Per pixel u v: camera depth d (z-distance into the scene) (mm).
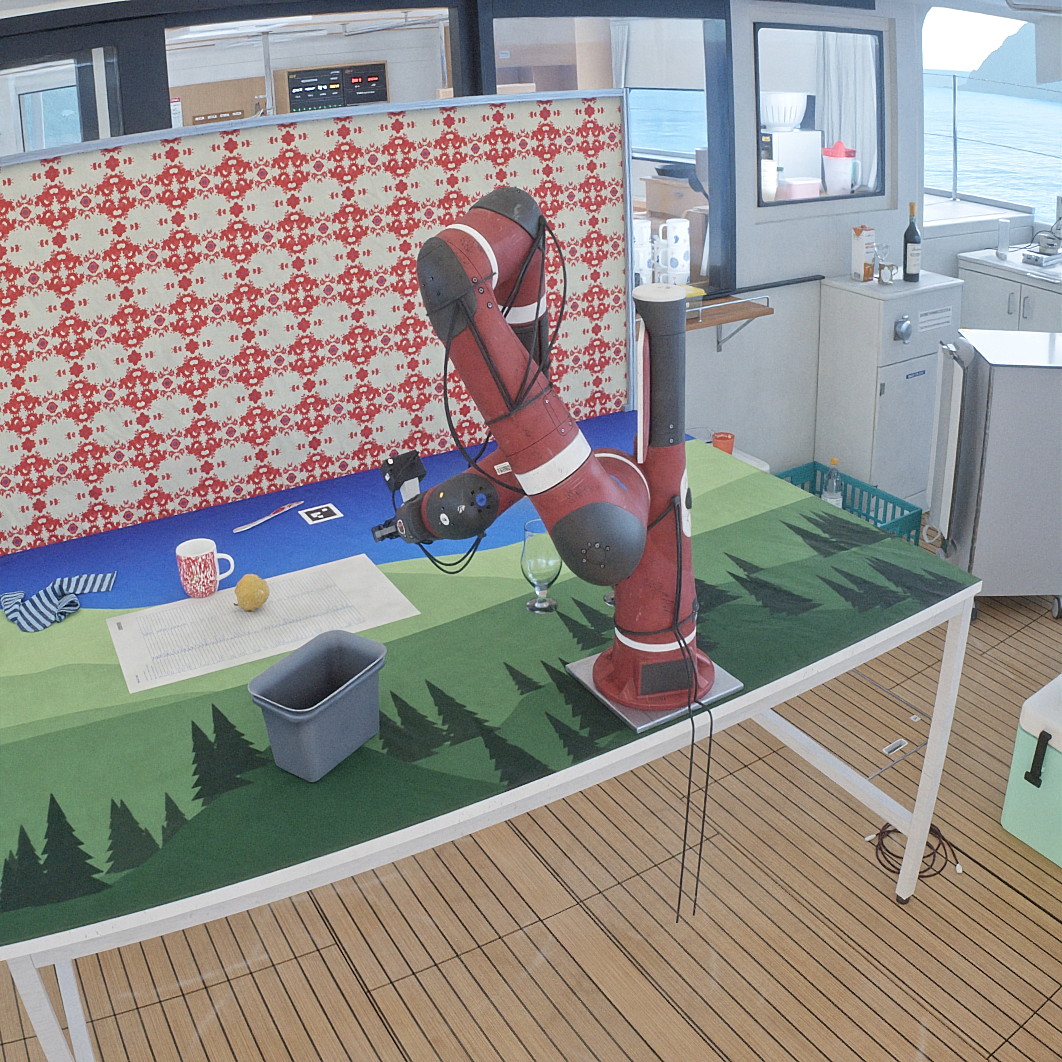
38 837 1424
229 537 2390
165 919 1315
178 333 2420
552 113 2676
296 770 1543
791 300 3938
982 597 3445
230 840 1419
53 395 2328
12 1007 2072
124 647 1945
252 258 2448
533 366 1386
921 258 4249
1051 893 2082
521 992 2109
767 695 1685
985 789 2498
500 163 2653
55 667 1883
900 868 2292
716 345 3817
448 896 2415
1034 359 3033
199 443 2513
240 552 2312
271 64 7284
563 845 2554
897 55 3897
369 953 2252
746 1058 1853
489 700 1715
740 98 3584
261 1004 2113
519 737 1612
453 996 2114
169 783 1548
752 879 2352
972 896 2146
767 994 2006
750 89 3594
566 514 1402
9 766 1590
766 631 1833
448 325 1375
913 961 2004
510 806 1514
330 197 2489
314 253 2510
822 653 1743
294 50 7329
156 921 1310
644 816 2626
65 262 2261
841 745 2797
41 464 2357
